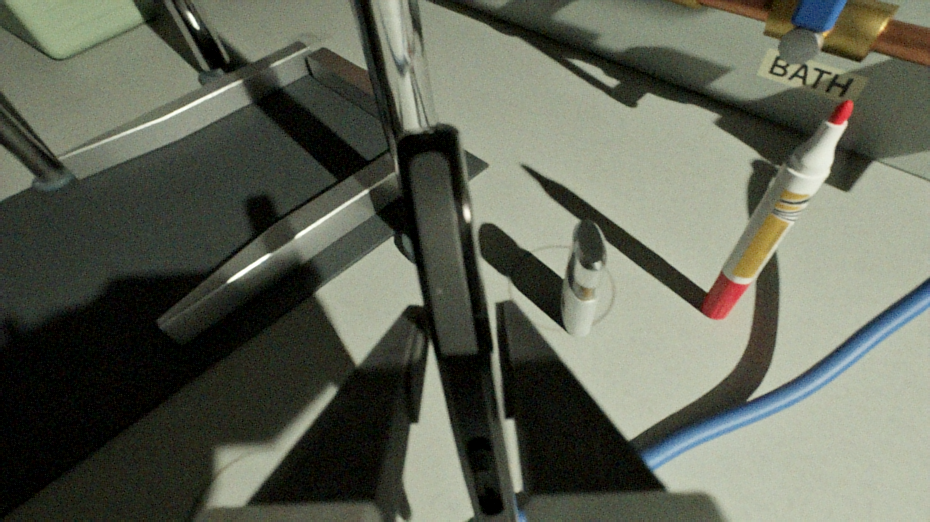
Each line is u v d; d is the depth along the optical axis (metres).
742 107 0.395
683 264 0.306
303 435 0.078
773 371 0.257
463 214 0.099
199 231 0.362
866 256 0.297
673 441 0.229
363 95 0.424
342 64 0.449
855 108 0.336
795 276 0.293
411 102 0.227
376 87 0.224
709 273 0.300
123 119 0.481
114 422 0.270
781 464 0.228
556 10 0.474
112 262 0.350
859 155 0.352
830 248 0.303
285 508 0.062
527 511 0.060
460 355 0.101
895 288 0.281
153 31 0.607
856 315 0.273
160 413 0.275
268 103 0.467
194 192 0.391
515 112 0.426
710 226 0.324
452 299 0.098
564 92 0.438
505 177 0.373
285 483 0.068
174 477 0.251
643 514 0.057
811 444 0.233
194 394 0.281
